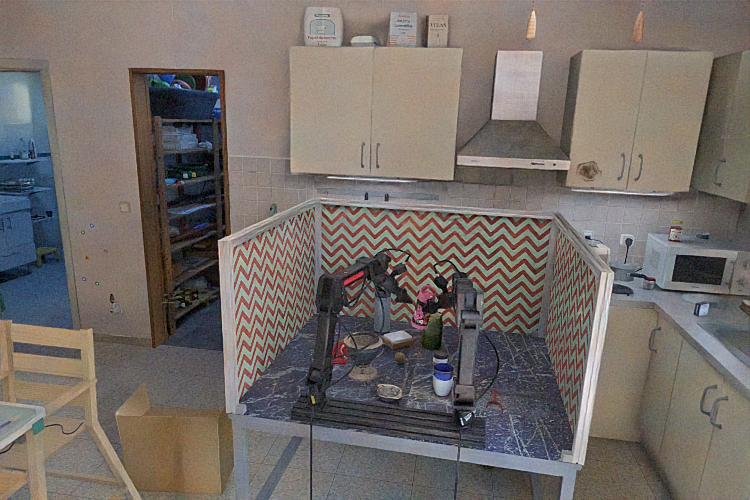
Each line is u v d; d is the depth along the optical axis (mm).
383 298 2486
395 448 1750
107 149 3618
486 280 2593
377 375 2133
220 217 4903
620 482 2638
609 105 2731
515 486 2582
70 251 3860
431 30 2911
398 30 2938
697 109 2669
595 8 2924
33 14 3459
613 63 2679
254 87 3348
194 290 4723
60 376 3489
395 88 2885
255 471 2624
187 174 4424
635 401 2855
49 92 3568
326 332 1778
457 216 2541
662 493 2569
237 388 1830
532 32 836
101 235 3797
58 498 2395
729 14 2827
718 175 2689
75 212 3784
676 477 2372
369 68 2881
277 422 1805
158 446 2392
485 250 2556
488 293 2607
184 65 3386
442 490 2536
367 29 3148
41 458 1758
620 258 3240
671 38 2900
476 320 1659
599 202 3177
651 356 2763
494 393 2005
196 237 4608
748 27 2828
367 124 2960
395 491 2518
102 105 3542
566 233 2068
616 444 2954
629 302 2685
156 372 3588
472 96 3147
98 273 3883
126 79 3468
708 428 2121
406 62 2842
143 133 3611
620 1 2895
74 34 3448
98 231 3793
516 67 2825
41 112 6127
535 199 3234
